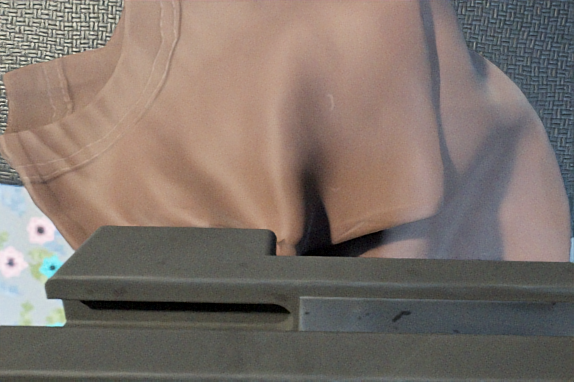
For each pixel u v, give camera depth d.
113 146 0.161
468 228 0.170
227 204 0.131
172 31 0.167
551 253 0.170
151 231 0.070
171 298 0.058
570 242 0.172
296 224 0.120
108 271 0.058
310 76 0.128
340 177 0.133
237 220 0.128
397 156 0.131
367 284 0.057
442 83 0.133
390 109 0.129
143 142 0.151
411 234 0.140
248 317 0.063
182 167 0.139
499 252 0.176
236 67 0.148
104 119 0.166
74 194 0.152
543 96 0.179
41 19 0.178
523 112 0.156
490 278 0.059
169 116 0.157
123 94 0.168
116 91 0.168
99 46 0.178
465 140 0.138
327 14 0.131
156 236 0.068
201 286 0.057
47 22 0.178
